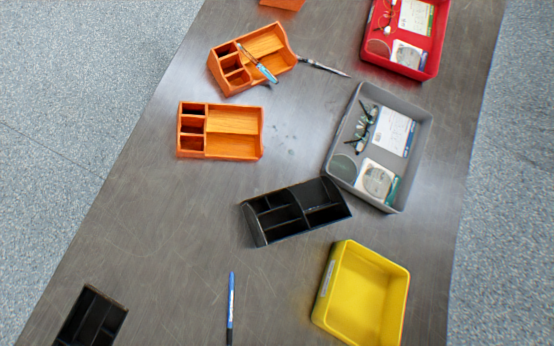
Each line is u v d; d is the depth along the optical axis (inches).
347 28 46.77
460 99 43.87
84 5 88.10
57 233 70.33
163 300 35.54
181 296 35.70
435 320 36.00
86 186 73.49
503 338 67.95
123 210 38.25
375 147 41.33
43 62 82.56
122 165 39.84
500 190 76.20
